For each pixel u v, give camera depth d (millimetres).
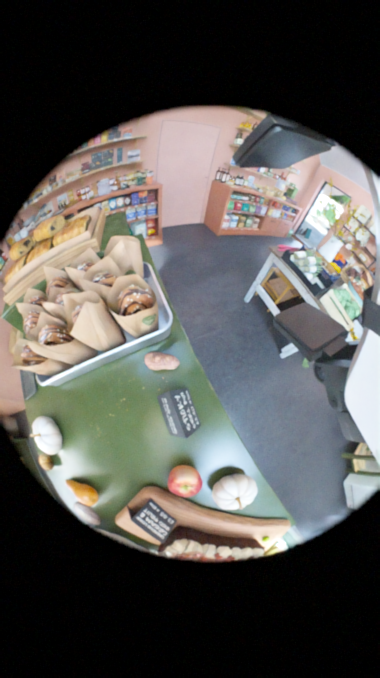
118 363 325
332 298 771
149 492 179
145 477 215
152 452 251
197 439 287
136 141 512
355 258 2071
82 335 208
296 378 1393
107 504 133
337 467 918
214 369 1287
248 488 194
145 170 1054
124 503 154
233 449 287
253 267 2032
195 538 93
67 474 135
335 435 1140
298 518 553
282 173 1594
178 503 177
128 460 226
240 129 646
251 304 1692
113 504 140
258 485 242
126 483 192
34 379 213
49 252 184
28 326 155
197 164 1249
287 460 986
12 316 169
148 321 287
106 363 309
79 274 233
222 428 308
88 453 200
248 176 1664
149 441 263
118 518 103
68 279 257
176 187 1542
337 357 53
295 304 1878
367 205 1034
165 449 262
